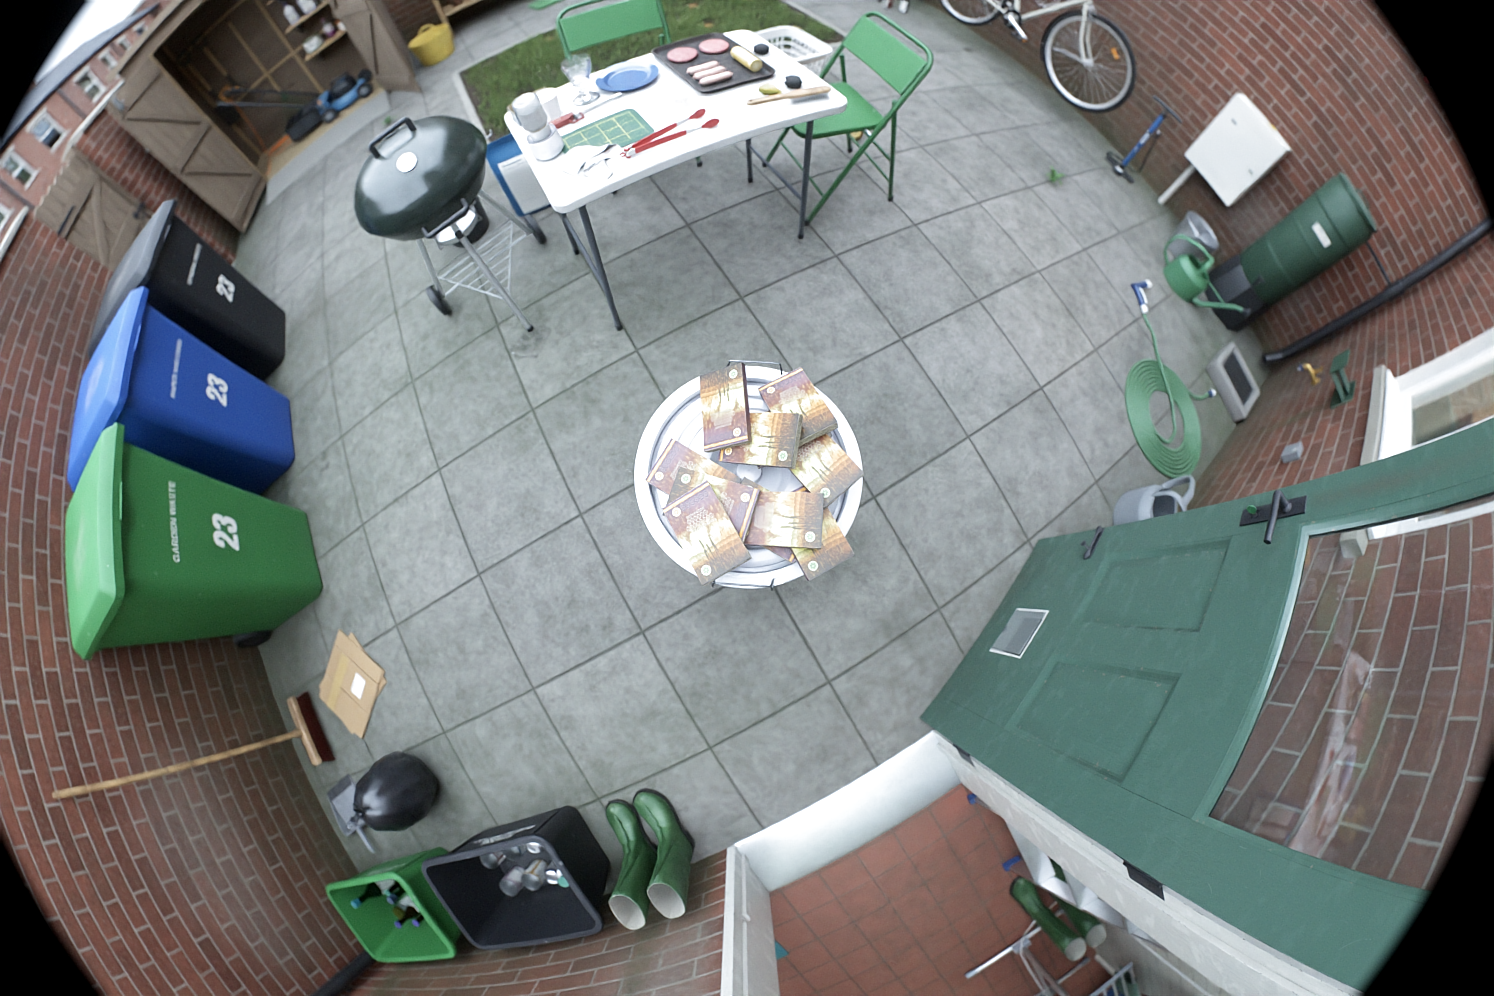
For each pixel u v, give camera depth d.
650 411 1.598
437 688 1.414
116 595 0.483
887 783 1.334
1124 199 1.850
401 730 1.378
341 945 0.852
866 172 1.821
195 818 0.646
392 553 1.512
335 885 0.926
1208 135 1.192
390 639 1.448
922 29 2.182
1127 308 1.686
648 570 1.493
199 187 1.340
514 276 1.730
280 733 1.307
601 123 1.005
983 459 1.548
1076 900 0.814
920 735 1.368
